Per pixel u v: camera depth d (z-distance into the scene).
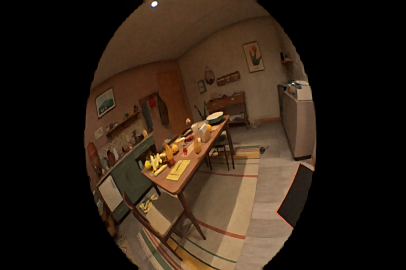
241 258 0.557
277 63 1.687
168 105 3.102
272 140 1.740
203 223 1.078
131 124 2.071
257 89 2.350
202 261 0.667
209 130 1.139
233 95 2.552
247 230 0.780
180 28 1.632
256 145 1.886
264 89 2.223
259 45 1.797
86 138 0.929
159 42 1.763
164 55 2.541
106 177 1.195
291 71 1.272
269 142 1.746
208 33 2.274
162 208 0.872
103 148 1.381
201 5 1.085
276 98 2.081
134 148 1.750
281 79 1.785
